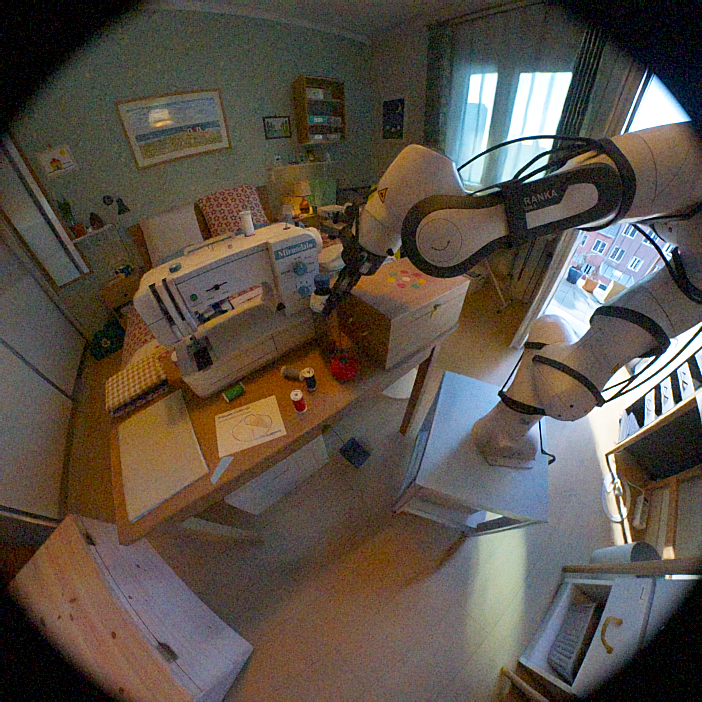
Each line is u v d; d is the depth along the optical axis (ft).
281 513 3.091
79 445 3.493
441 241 0.746
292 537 2.850
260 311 1.939
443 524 2.605
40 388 3.048
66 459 2.992
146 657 0.981
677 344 2.801
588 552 2.201
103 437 3.781
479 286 7.247
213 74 3.961
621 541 2.161
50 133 2.625
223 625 1.897
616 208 0.501
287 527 2.948
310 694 1.472
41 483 2.245
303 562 2.610
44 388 3.158
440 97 4.821
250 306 2.004
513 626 1.802
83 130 3.038
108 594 1.252
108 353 5.685
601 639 0.945
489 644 1.712
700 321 0.564
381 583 2.401
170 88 3.635
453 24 3.444
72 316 5.022
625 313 0.793
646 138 0.387
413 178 0.870
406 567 2.526
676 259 0.574
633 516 2.343
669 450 2.265
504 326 5.963
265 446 1.422
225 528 1.993
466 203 0.673
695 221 0.438
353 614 2.136
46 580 1.172
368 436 3.980
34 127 2.355
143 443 1.374
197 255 1.347
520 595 2.046
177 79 3.584
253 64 4.286
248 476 1.613
